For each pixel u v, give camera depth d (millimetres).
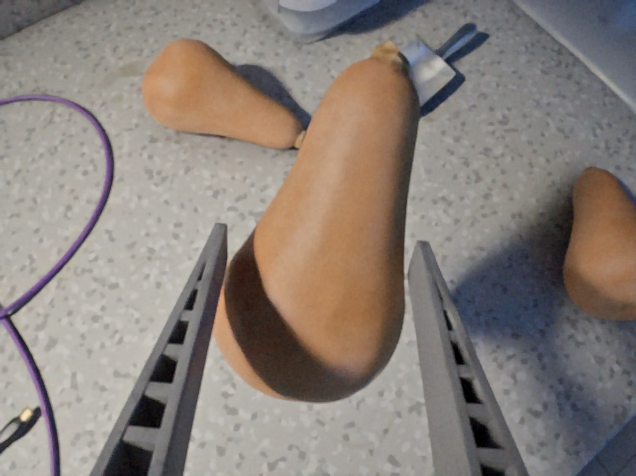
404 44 420
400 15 434
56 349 306
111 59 401
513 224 356
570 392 310
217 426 293
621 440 1127
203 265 138
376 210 149
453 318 132
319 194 148
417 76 404
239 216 349
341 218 147
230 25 420
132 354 308
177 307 125
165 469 92
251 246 158
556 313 331
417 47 400
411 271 162
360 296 148
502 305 332
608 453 1114
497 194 365
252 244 159
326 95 152
